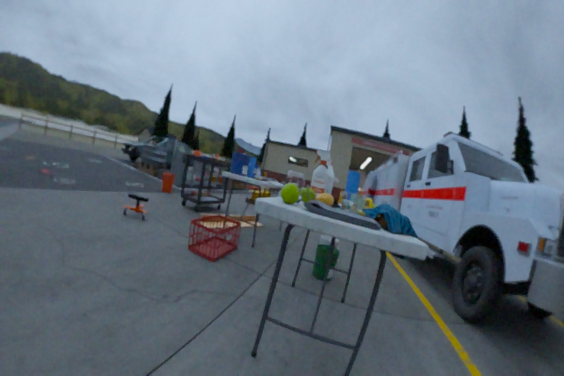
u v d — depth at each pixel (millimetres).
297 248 2706
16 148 1845
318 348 923
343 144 13374
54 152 3405
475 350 684
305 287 1647
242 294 1340
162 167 5636
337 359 843
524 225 635
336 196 13423
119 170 4515
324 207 620
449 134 2466
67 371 240
